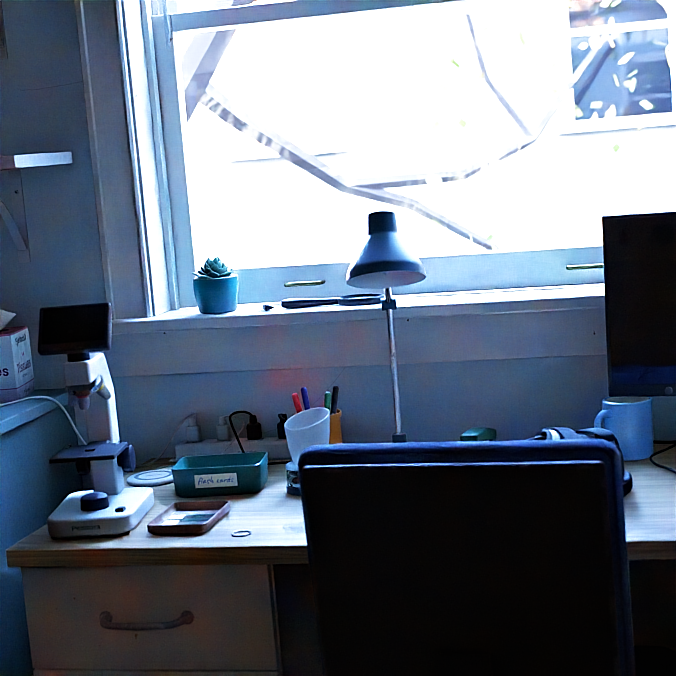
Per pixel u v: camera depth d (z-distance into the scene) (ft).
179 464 8.058
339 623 6.470
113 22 8.697
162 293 9.074
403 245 7.603
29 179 9.016
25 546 7.163
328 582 6.436
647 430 7.875
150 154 8.991
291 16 8.808
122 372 9.013
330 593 6.447
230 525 7.233
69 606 7.174
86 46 8.746
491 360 8.501
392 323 8.352
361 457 6.352
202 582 6.986
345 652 6.496
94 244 8.979
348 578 6.404
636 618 8.528
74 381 7.227
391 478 6.234
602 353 8.297
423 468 6.187
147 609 7.076
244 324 8.653
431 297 8.700
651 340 7.831
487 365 8.511
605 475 5.989
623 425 7.851
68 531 7.200
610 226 7.875
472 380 8.546
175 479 7.869
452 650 6.347
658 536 6.422
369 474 6.258
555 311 8.324
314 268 9.011
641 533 6.490
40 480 8.591
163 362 8.939
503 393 8.514
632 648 6.236
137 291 8.917
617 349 7.906
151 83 9.004
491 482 6.112
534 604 6.189
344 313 8.498
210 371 8.875
